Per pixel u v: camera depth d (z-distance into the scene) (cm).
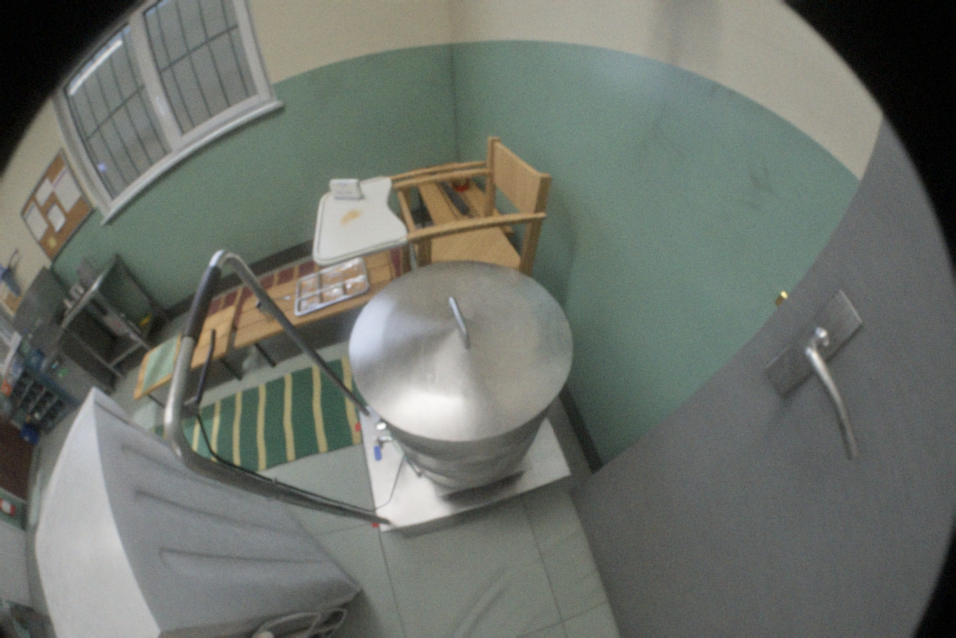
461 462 58.3
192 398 138.6
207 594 34.1
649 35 20.3
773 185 20.3
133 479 37.3
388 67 94.8
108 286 116.7
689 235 41.2
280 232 162.3
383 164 147.7
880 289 7.1
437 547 103.8
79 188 47.8
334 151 130.3
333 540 105.4
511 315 54.3
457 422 46.4
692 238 40.8
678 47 17.9
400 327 54.3
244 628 37.3
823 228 15.4
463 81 100.5
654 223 48.5
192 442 125.5
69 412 143.1
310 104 100.2
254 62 65.9
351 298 126.6
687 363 52.8
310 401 132.7
